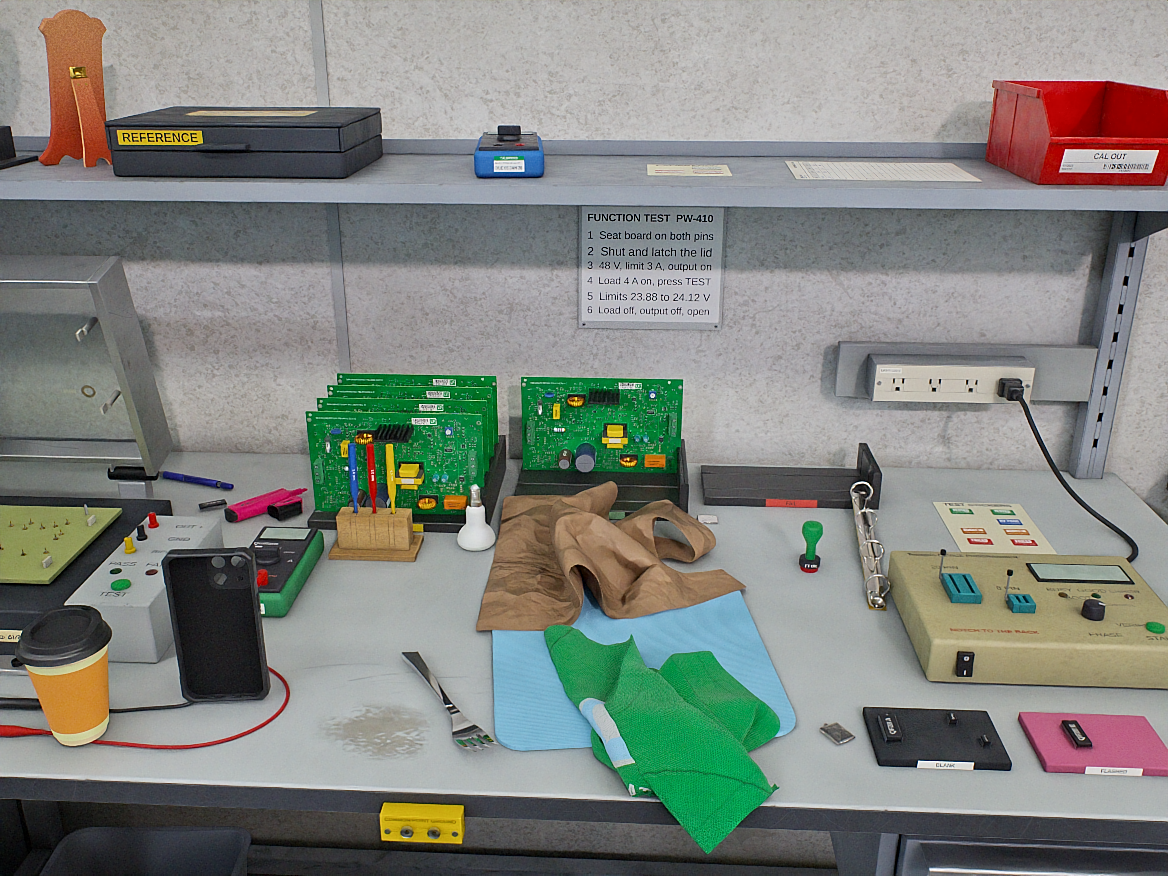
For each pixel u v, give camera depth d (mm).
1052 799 955
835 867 1953
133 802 988
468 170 1334
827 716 1067
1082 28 1423
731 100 1481
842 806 949
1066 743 1012
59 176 1287
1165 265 1529
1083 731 1017
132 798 987
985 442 1641
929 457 1655
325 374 1660
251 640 1070
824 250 1548
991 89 1457
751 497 1508
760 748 1021
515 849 1979
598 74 1478
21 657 971
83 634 985
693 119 1493
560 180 1259
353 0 1461
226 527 1451
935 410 1627
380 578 1322
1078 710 1076
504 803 965
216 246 1596
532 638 1188
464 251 1578
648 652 1163
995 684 1117
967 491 1559
